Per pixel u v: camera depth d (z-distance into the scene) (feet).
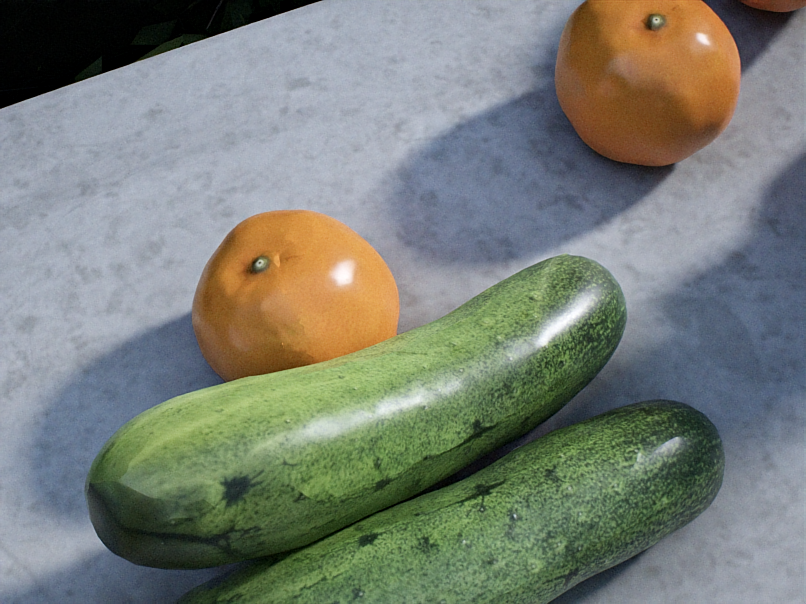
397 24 1.511
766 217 1.295
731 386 1.210
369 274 1.187
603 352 1.164
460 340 1.122
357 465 1.040
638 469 1.056
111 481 1.007
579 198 1.347
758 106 1.365
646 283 1.283
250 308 1.169
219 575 1.110
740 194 1.314
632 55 1.231
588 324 1.148
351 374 1.084
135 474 1.000
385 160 1.416
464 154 1.401
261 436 1.017
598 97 1.255
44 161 1.499
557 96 1.339
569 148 1.381
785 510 1.138
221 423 1.023
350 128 1.446
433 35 1.493
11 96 2.907
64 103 1.539
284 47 1.523
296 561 1.059
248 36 1.541
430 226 1.363
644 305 1.271
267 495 1.009
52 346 1.371
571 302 1.153
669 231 1.308
